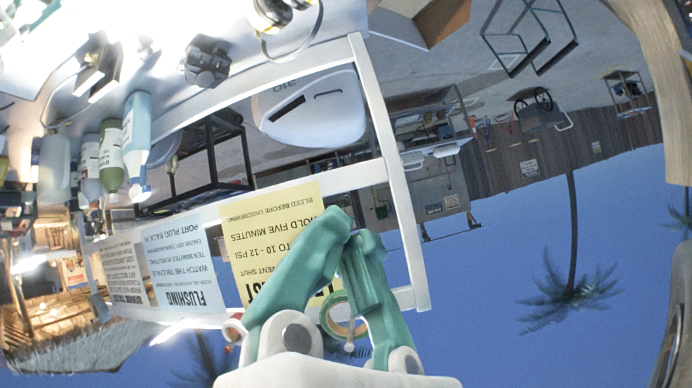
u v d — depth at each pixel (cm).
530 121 305.8
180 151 221.2
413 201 500.7
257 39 42.2
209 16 31.0
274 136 175.4
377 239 11.5
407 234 44.8
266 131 172.6
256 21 29.0
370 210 513.9
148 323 417.5
